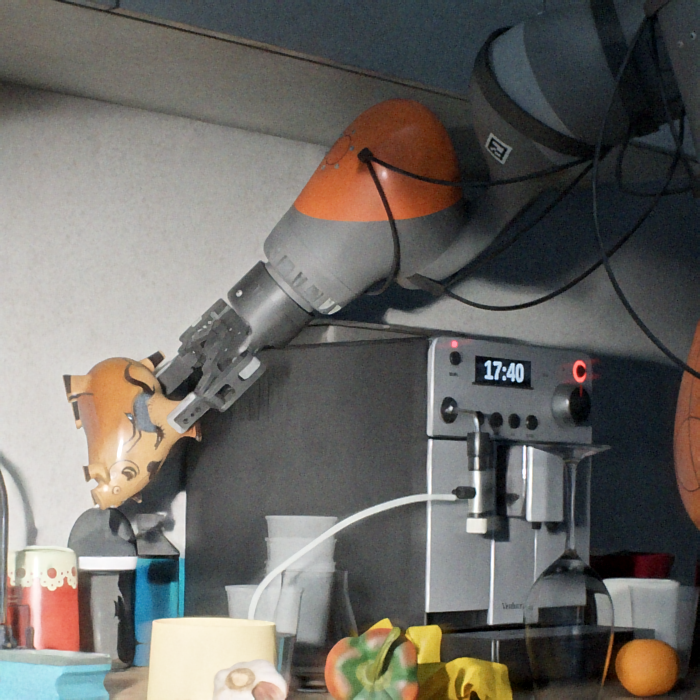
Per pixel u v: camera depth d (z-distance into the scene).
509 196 1.658
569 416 1.875
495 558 1.823
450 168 1.686
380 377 1.810
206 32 1.671
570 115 1.556
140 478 1.738
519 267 2.460
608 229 2.600
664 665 1.668
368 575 1.813
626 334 2.627
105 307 1.978
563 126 1.563
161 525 1.934
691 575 2.739
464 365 1.792
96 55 1.764
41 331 1.919
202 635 1.495
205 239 2.076
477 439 1.728
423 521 1.763
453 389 1.781
